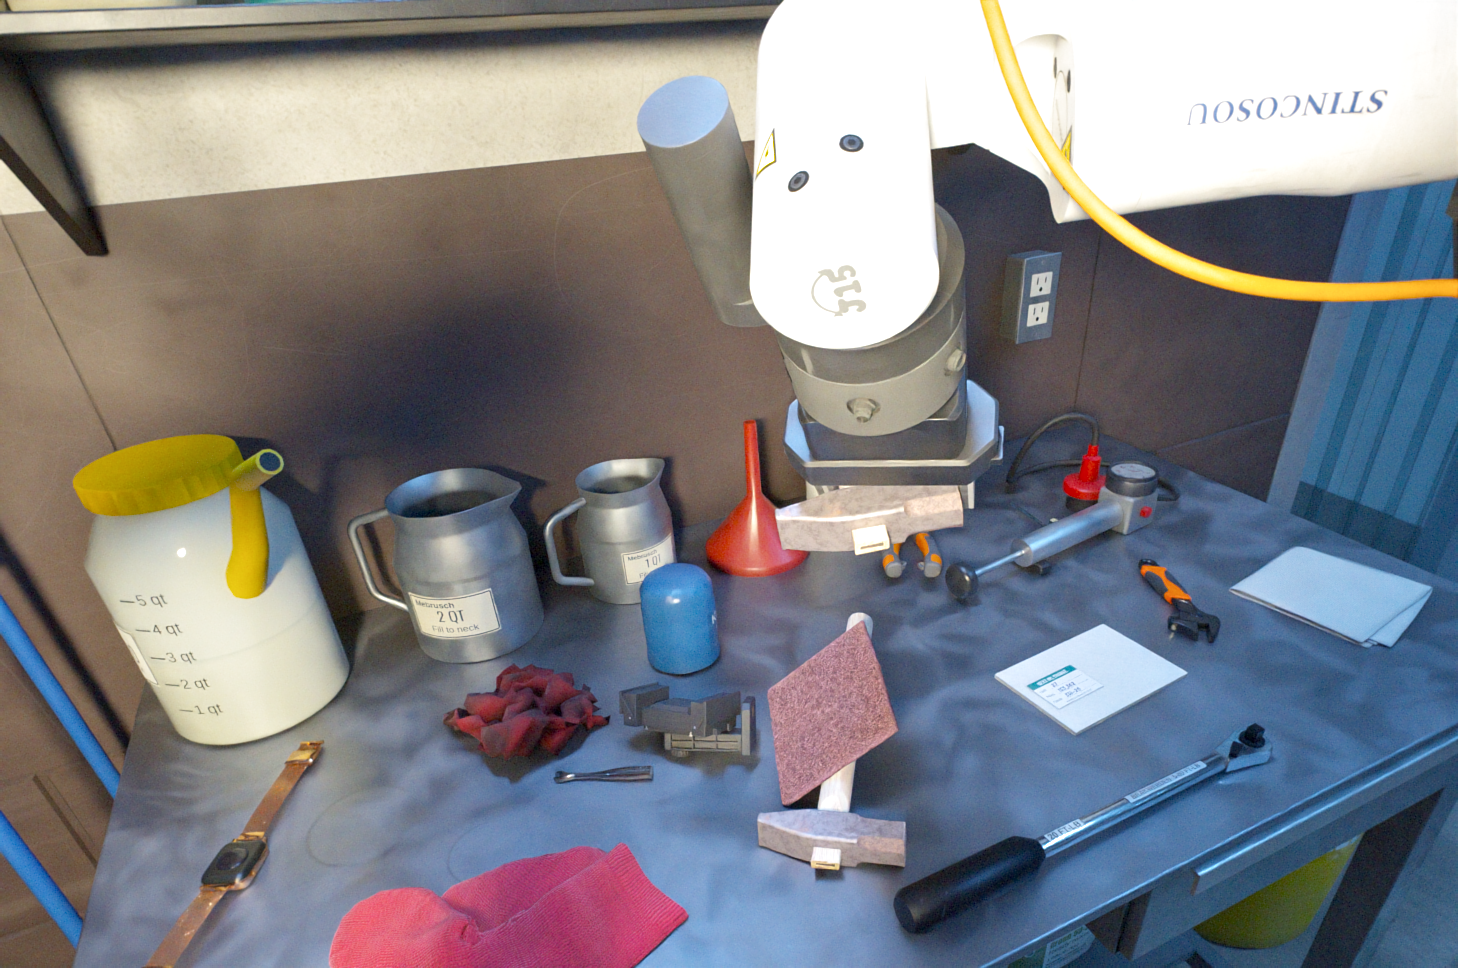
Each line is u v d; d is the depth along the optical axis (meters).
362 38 0.744
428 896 0.612
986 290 1.150
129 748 0.797
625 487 0.995
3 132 0.574
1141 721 0.751
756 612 0.935
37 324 0.739
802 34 0.299
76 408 0.778
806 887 0.621
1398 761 0.717
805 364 0.373
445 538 0.819
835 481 0.487
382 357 0.868
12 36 0.492
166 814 0.721
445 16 0.572
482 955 0.550
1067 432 1.314
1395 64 0.250
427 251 0.841
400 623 0.956
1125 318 1.283
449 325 0.881
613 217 0.901
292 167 0.765
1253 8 0.259
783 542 0.531
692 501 1.105
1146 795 0.652
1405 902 1.601
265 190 0.764
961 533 1.060
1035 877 0.601
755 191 0.298
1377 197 1.399
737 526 1.007
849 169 0.269
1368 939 1.044
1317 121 0.263
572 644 0.902
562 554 1.059
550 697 0.791
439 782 0.736
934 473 0.464
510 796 0.716
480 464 0.962
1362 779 0.702
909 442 0.443
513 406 0.948
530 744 0.732
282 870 0.662
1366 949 1.061
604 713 0.802
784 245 0.273
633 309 0.956
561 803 0.706
